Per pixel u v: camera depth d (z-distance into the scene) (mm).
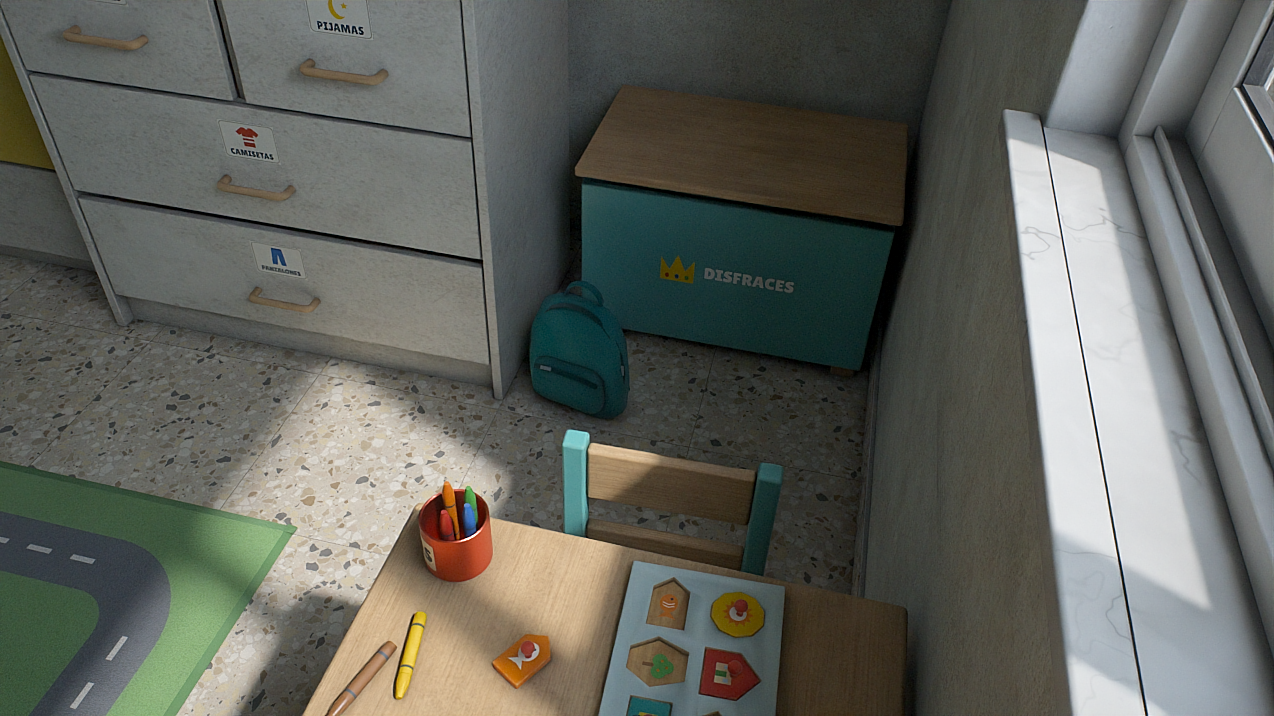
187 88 1690
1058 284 705
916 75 2051
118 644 1543
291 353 2093
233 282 1972
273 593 1630
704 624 1019
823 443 1943
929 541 1086
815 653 1012
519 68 1726
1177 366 640
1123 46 834
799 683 985
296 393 1999
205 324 2117
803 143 1991
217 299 2016
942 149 1629
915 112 2103
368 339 1985
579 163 1898
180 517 1740
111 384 2000
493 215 1732
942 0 1943
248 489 1800
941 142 1661
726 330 2081
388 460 1867
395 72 1571
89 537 1700
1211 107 776
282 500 1783
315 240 1846
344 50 1567
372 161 1696
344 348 2061
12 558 1661
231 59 1651
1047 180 819
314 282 1918
